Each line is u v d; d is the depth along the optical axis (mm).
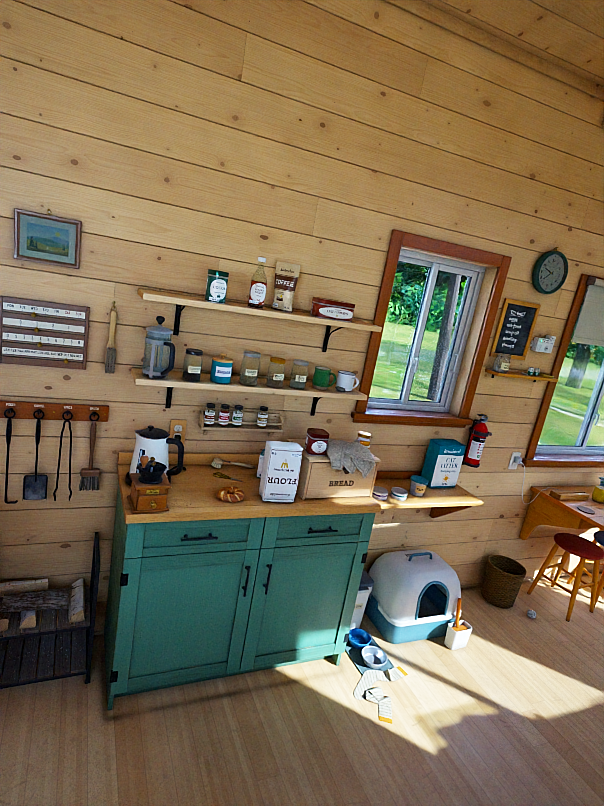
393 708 2329
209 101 1952
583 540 3408
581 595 3592
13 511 2122
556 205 2749
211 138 1993
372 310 2502
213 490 2126
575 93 2584
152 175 1950
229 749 1998
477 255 2625
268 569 2152
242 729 2090
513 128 2505
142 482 1849
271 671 2411
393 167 2322
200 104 1943
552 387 3137
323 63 2073
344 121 2174
